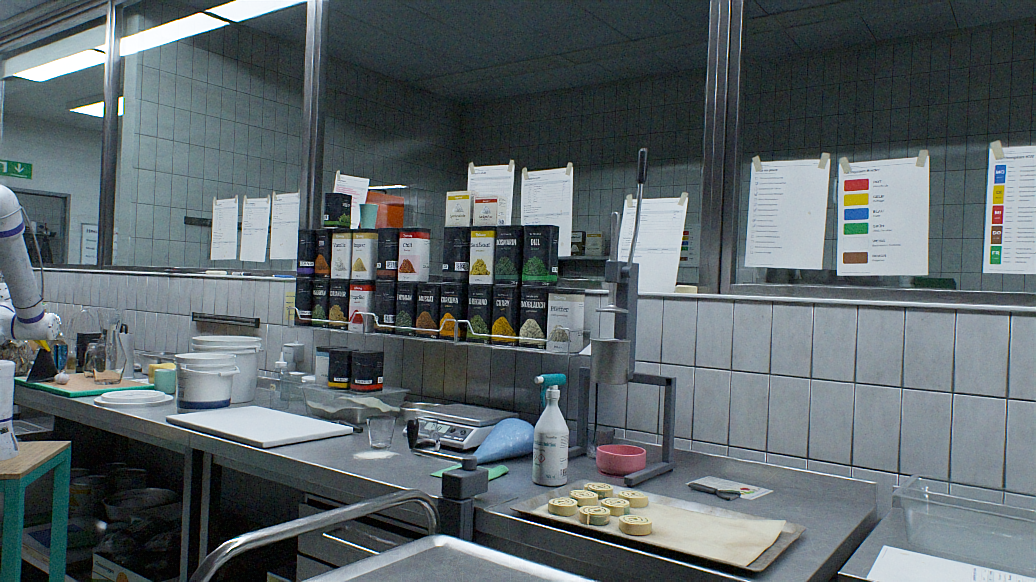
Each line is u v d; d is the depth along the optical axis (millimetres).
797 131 5015
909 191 1861
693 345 2076
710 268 2130
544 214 2514
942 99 4514
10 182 6791
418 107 6307
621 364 1950
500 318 2359
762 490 1838
